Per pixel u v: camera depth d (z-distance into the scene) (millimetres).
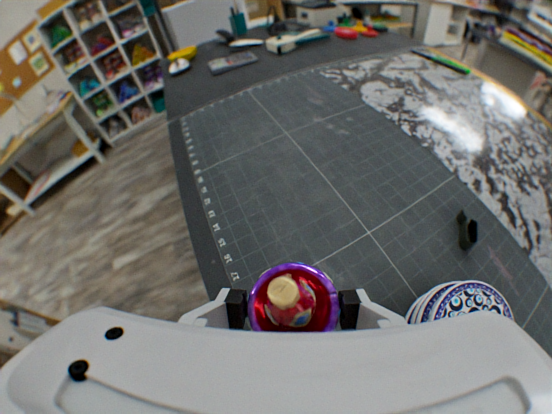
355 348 67
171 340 67
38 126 1261
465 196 282
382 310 100
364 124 389
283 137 389
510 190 274
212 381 53
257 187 331
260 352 66
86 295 1183
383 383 51
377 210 288
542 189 264
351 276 245
